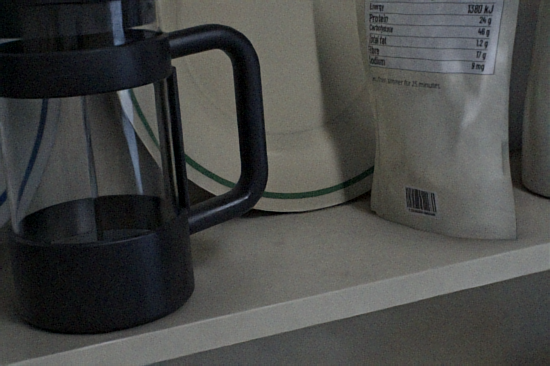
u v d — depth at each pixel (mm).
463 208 651
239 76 594
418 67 652
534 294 913
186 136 709
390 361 868
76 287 538
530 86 732
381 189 707
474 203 646
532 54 734
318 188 745
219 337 561
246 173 609
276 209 731
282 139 746
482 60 622
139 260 543
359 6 695
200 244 684
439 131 646
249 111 596
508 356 916
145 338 544
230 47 584
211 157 716
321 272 614
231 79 734
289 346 827
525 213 697
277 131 749
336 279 601
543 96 714
